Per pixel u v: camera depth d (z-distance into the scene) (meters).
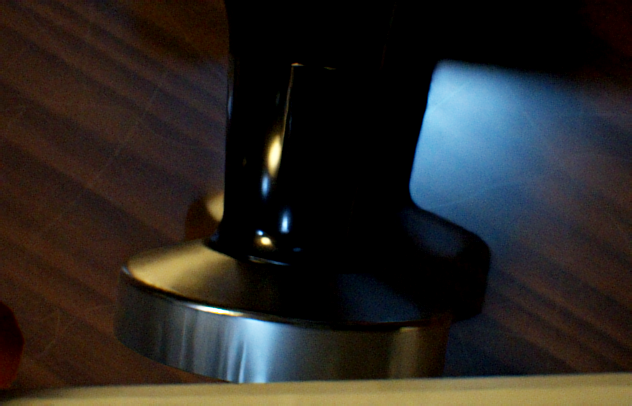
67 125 0.312
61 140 0.313
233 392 0.085
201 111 0.306
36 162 0.315
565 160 0.294
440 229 0.301
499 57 0.293
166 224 0.312
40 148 0.314
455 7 0.293
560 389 0.084
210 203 0.309
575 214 0.296
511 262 0.300
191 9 0.302
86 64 0.309
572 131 0.293
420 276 0.304
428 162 0.299
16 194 0.317
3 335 0.096
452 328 0.305
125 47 0.306
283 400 0.083
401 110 0.298
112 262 0.315
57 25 0.308
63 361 0.322
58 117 0.312
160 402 0.083
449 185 0.299
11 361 0.097
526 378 0.088
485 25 0.292
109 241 0.315
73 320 0.319
